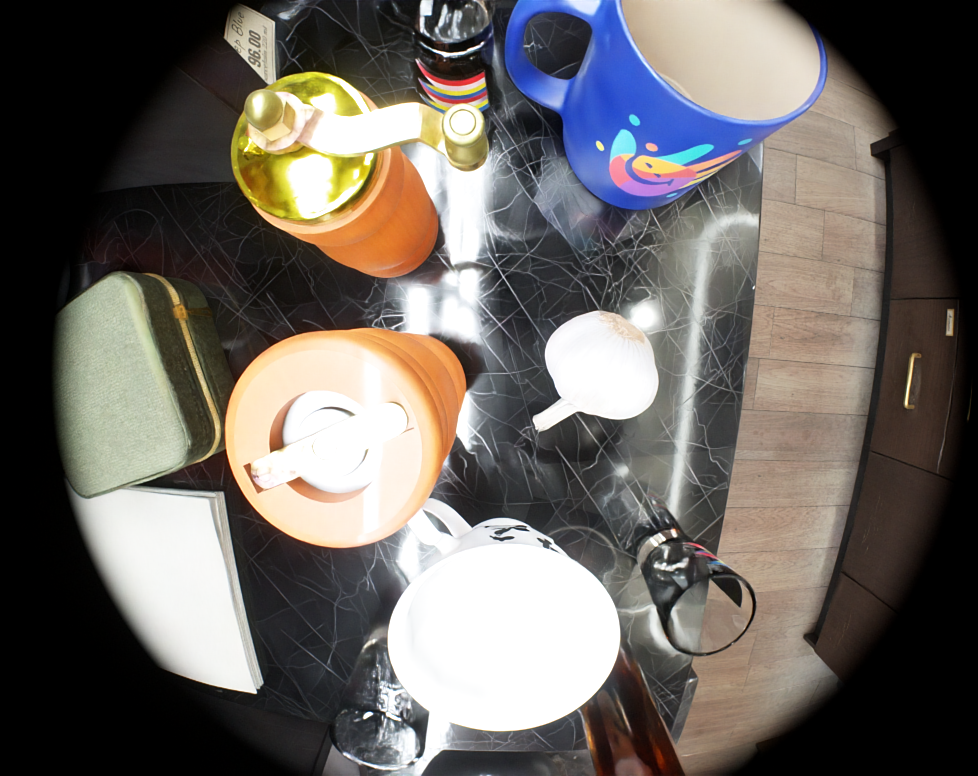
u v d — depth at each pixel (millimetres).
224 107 122
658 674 249
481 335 218
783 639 1225
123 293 156
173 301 181
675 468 232
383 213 130
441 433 97
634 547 236
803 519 1173
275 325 212
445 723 246
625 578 239
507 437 225
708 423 230
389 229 152
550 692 178
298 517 95
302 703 240
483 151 98
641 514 234
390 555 230
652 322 222
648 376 166
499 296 216
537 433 226
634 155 155
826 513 1175
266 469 94
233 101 122
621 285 218
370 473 100
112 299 155
